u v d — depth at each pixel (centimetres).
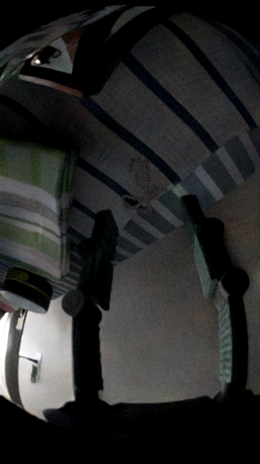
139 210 19.6
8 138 11.9
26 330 66.0
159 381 14.3
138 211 20.0
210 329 14.9
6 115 11.5
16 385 71.5
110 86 11.0
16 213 18.6
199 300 18.1
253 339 10.6
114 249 13.7
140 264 30.0
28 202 17.2
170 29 6.5
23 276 28.8
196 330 16.0
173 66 9.5
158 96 11.6
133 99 11.9
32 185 15.6
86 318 8.3
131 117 13.0
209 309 16.5
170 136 14.0
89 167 16.3
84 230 22.4
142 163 16.0
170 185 17.5
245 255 16.5
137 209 19.7
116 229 15.0
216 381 10.1
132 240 23.6
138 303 25.1
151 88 11.1
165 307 21.1
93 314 9.1
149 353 18.2
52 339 39.6
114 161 15.9
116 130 13.8
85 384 5.1
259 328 10.9
